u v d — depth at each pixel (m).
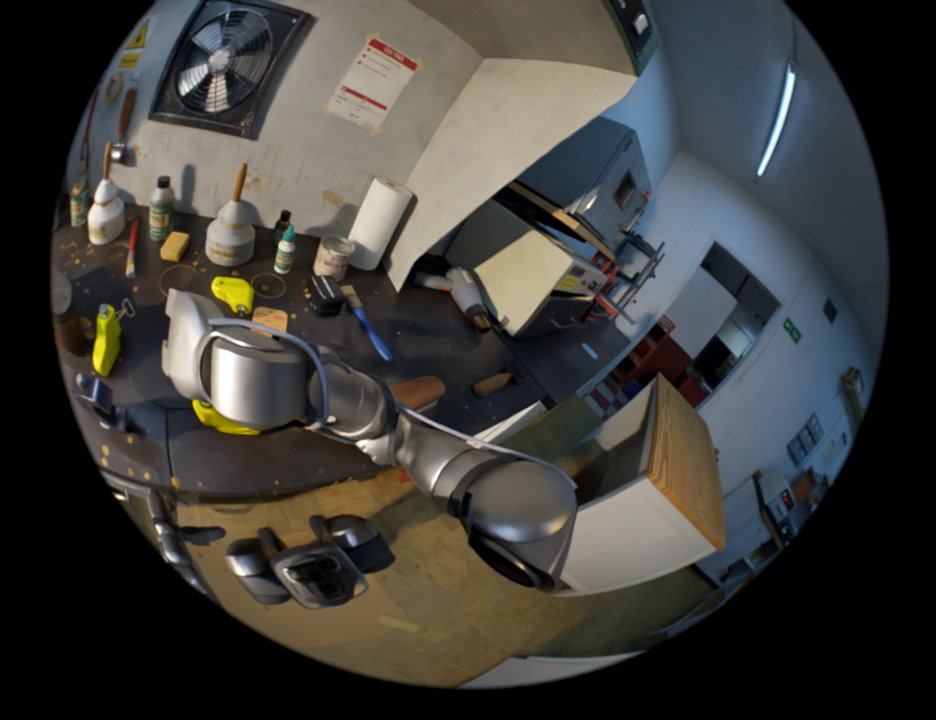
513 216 0.789
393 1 0.323
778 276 1.103
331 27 0.307
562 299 0.739
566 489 0.117
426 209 0.599
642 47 0.228
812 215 0.608
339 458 0.242
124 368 0.085
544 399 0.615
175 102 0.181
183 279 0.257
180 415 0.130
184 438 0.115
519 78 0.447
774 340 1.065
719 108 0.920
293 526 0.464
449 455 0.174
